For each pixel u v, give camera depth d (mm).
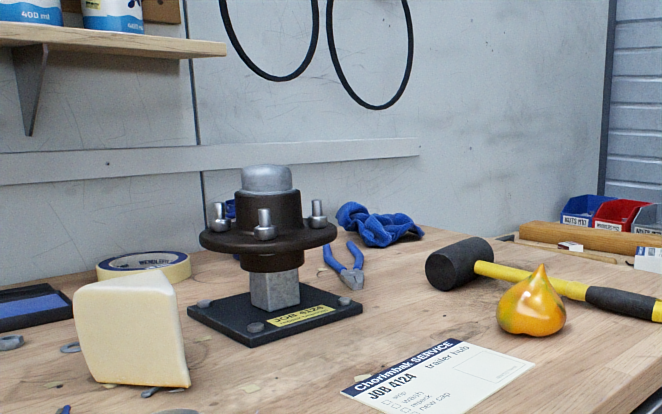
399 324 655
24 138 759
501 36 1462
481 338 622
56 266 810
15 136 752
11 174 737
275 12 994
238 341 595
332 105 1113
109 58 818
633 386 547
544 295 621
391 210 1274
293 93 1045
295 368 542
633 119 1912
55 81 774
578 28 1728
